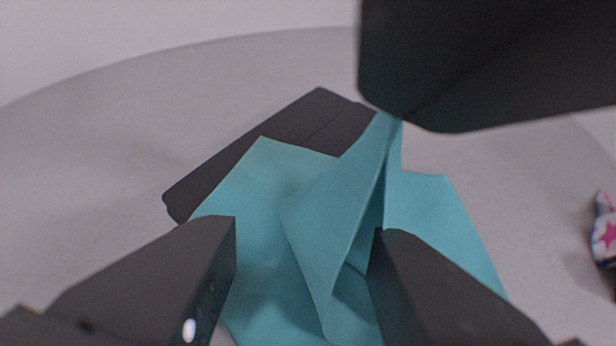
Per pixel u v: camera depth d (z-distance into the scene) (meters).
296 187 0.185
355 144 0.105
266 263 0.132
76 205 0.185
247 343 0.135
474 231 0.208
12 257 0.143
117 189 0.200
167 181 0.211
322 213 0.108
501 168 0.262
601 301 0.165
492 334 0.052
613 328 0.145
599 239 0.195
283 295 0.140
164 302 0.057
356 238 0.146
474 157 0.267
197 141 0.242
